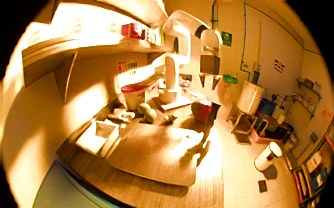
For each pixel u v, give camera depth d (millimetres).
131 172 242
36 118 109
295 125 916
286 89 964
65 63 121
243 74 1280
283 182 589
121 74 552
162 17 481
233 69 1297
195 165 262
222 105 1791
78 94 290
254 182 816
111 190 210
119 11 274
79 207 106
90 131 353
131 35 325
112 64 448
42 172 109
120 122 462
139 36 354
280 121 968
